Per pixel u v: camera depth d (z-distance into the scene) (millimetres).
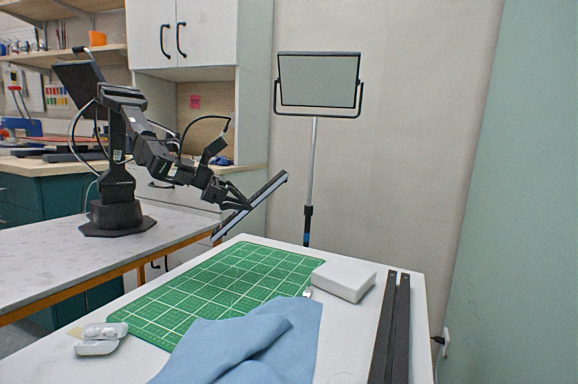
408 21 1105
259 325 470
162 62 1255
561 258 426
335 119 1283
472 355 782
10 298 504
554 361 407
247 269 712
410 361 449
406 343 439
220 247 845
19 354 416
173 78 1484
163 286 612
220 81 1474
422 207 1195
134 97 730
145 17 1252
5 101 2389
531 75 645
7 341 1361
